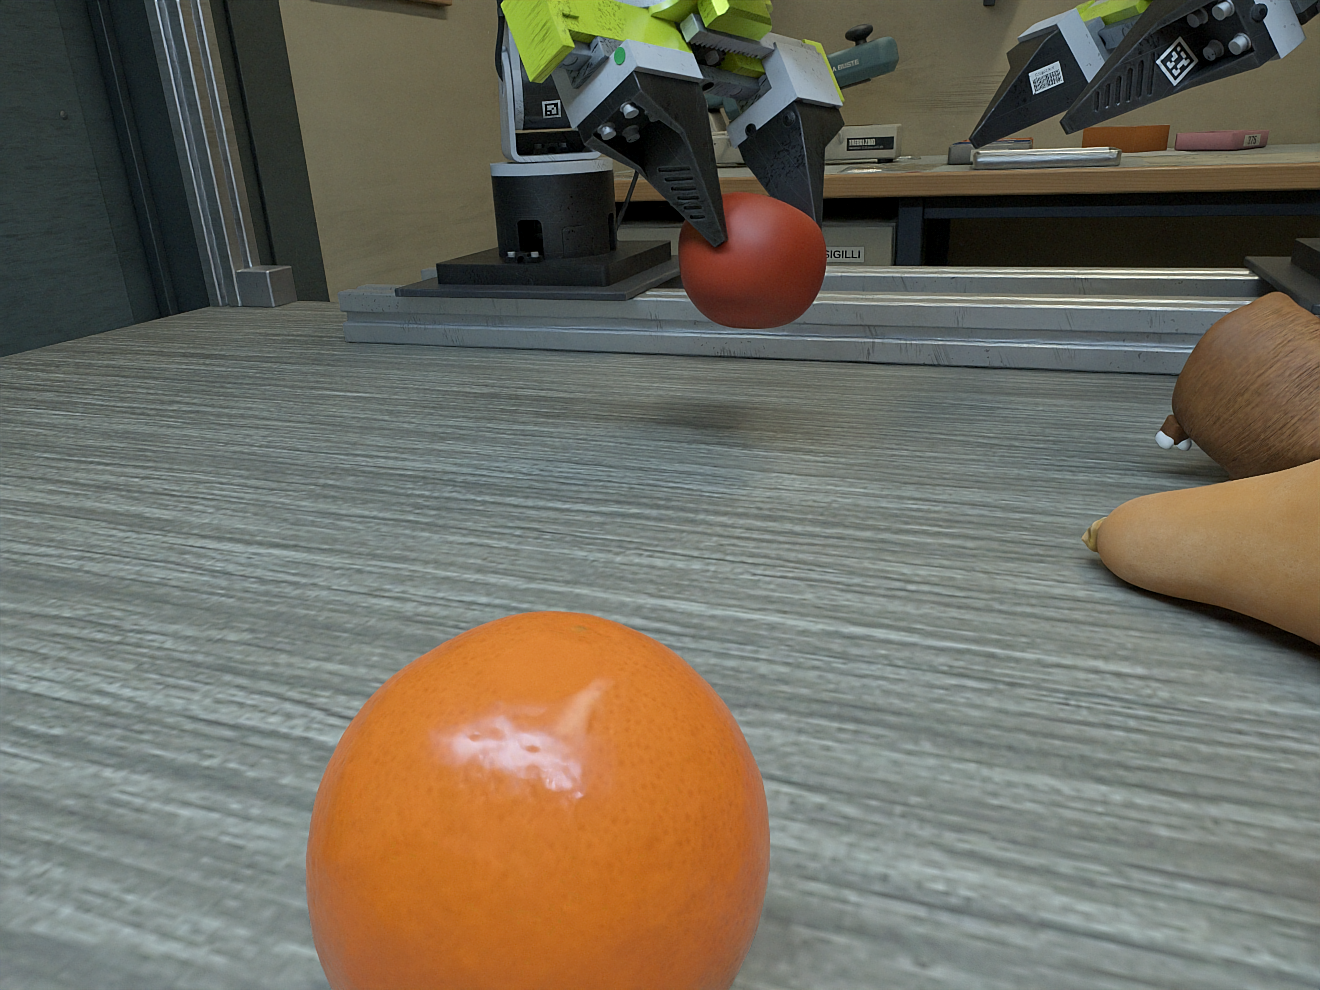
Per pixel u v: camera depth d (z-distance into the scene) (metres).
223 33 1.015
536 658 0.143
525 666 0.142
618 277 0.688
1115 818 0.217
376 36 1.244
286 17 1.096
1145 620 0.298
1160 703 0.257
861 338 0.617
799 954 0.185
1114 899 0.195
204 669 0.296
